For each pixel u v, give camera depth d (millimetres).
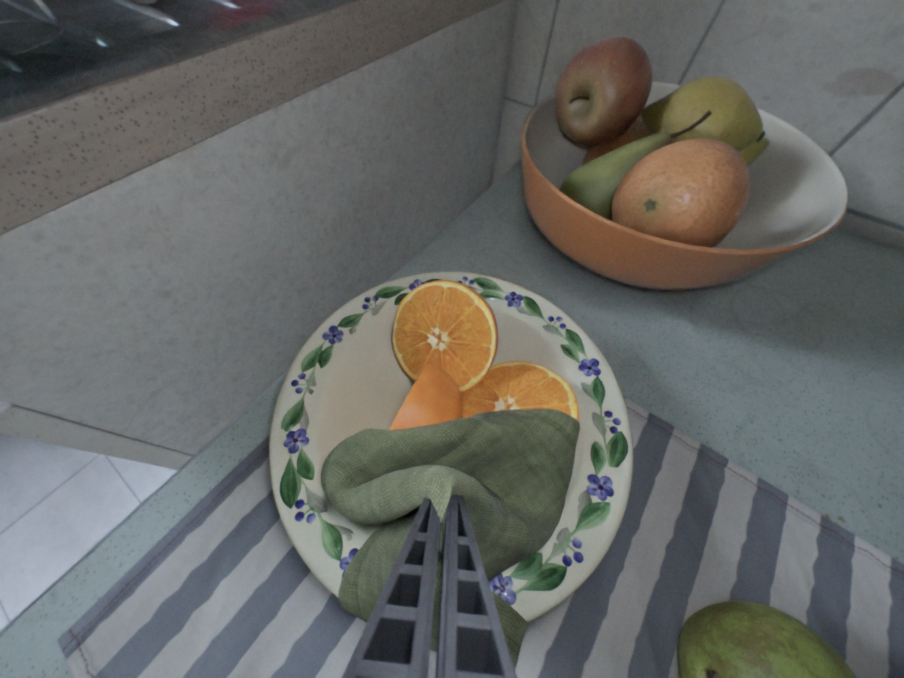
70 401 207
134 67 159
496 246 308
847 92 269
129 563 177
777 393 230
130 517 189
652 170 191
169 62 167
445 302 192
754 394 230
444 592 70
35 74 153
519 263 296
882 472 203
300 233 283
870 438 214
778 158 266
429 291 195
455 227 322
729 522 187
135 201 182
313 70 222
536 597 136
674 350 248
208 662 156
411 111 314
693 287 227
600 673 154
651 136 225
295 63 210
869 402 227
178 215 202
